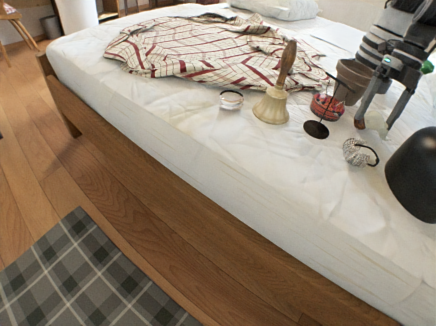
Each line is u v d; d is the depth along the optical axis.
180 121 0.398
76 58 0.557
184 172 0.374
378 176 0.351
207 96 0.463
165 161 0.395
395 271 0.240
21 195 0.784
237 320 0.599
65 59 0.567
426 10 0.256
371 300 0.254
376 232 0.271
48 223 0.728
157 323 0.564
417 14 0.270
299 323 0.597
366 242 0.265
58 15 2.139
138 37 0.634
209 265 0.714
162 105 0.425
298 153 0.365
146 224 0.790
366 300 0.261
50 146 0.997
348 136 0.421
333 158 0.369
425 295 0.219
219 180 0.343
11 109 1.189
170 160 0.386
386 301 0.240
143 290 0.627
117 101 0.450
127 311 0.574
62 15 1.386
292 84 0.495
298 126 0.423
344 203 0.300
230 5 1.182
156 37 0.696
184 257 0.724
